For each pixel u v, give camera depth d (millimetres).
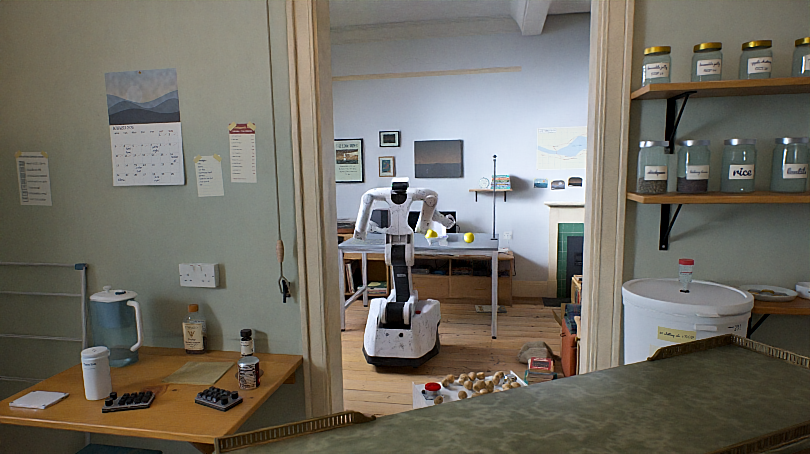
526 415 696
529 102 5257
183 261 1978
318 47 1763
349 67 5570
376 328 3642
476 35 5266
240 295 1951
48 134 2016
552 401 734
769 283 1585
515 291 5542
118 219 2009
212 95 1858
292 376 1932
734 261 1596
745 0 1491
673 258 1629
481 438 640
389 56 5469
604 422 673
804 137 1389
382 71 5506
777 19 1482
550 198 5351
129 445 2154
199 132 1888
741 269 1595
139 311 1816
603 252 1652
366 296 5250
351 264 5509
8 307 2176
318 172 1805
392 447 624
